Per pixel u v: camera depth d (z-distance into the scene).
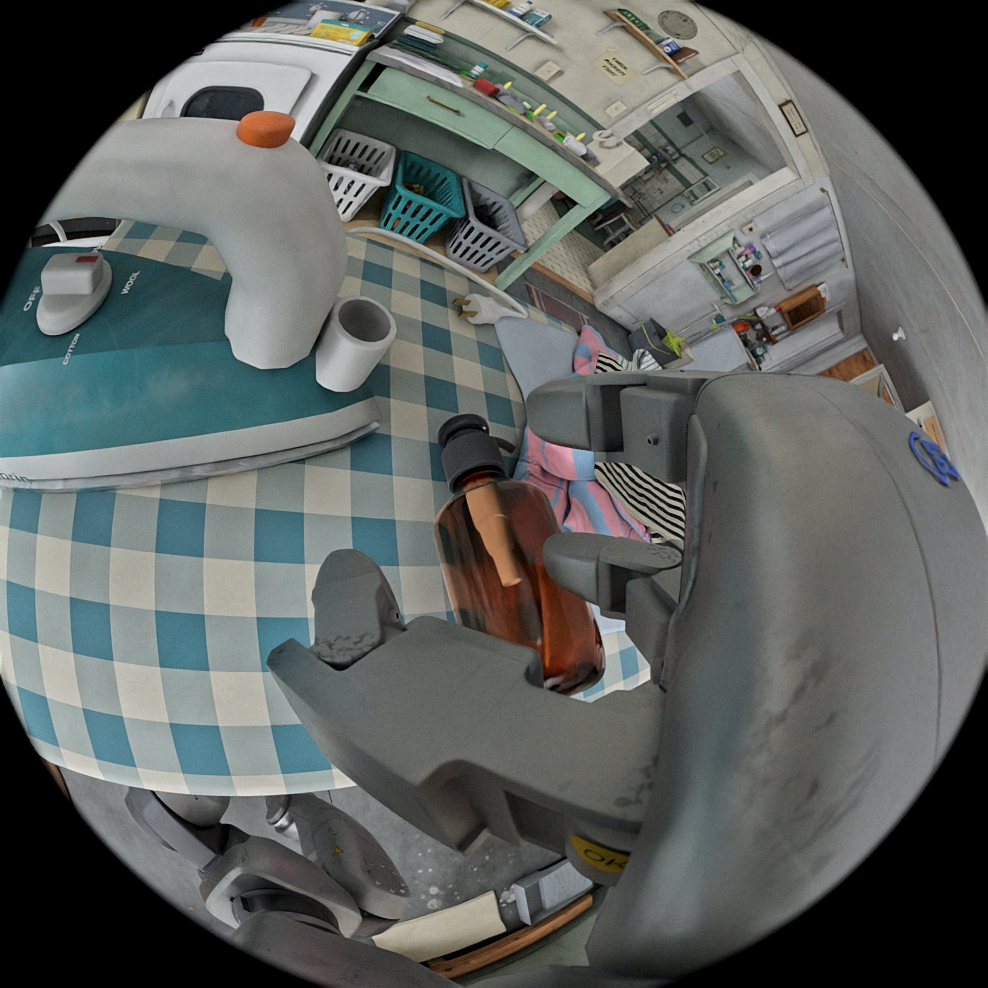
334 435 0.182
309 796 0.432
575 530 0.278
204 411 0.117
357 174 1.056
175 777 0.087
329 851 0.272
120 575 0.107
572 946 0.614
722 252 2.029
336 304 0.127
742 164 2.548
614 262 2.810
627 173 1.151
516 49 0.855
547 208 3.219
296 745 0.132
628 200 3.773
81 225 0.498
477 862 0.862
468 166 1.564
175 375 0.099
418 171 1.548
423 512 0.220
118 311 0.078
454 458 0.212
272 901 0.115
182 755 0.095
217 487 0.151
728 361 2.981
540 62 0.934
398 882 0.256
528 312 0.368
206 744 0.106
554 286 2.471
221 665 0.126
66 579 0.085
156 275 0.090
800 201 1.507
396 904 0.216
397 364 0.243
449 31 0.720
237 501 0.156
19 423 0.052
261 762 0.118
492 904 0.782
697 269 2.369
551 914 0.817
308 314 0.104
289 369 0.132
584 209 1.340
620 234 4.039
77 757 0.051
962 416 0.931
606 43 0.769
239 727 0.120
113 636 0.095
